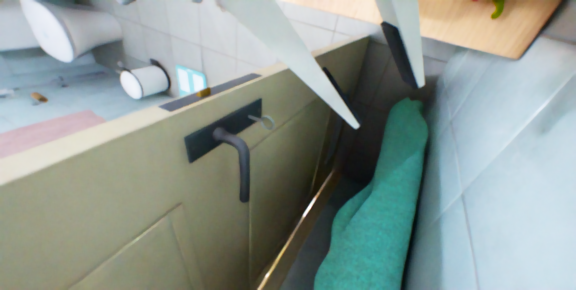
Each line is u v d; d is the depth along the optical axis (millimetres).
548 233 177
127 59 2031
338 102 100
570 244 158
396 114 958
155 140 248
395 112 980
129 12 1733
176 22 1572
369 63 1138
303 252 1072
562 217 172
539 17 319
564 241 163
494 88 398
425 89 1081
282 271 975
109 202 227
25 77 1852
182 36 1609
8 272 175
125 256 263
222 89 328
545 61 287
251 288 800
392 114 977
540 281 166
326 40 1178
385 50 1079
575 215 164
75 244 213
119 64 2060
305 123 685
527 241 192
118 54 2056
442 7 359
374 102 1221
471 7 345
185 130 281
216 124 322
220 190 401
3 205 159
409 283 369
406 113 944
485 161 316
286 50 80
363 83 1199
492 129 338
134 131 224
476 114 422
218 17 1402
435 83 1049
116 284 272
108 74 2136
